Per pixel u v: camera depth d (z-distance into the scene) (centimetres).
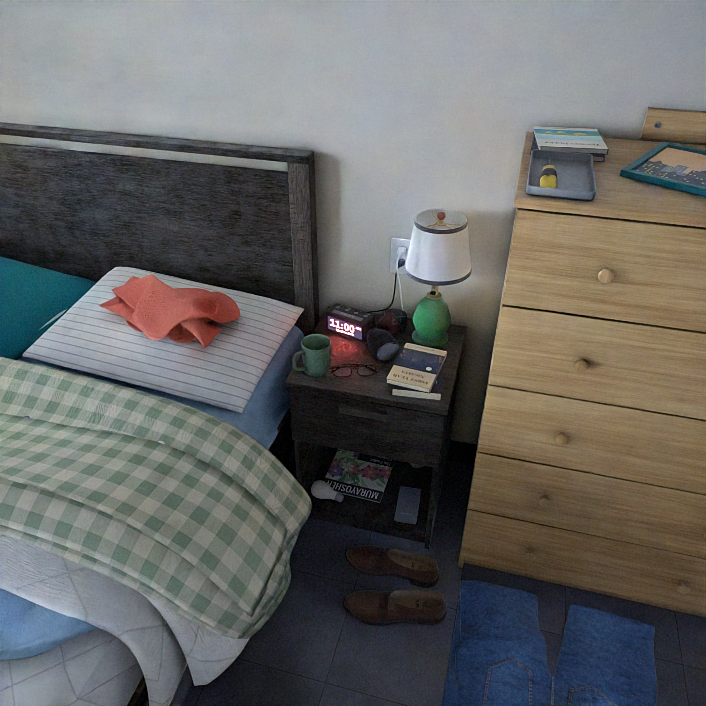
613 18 143.6
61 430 137.6
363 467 220.5
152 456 130.5
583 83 152.6
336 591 190.5
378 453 181.6
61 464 123.7
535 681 167.3
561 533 174.5
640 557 171.7
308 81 169.8
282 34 164.8
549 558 181.5
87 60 183.3
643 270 126.7
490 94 159.6
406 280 196.3
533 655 170.3
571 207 123.4
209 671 127.9
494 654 171.9
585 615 180.5
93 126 195.1
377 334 182.6
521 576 194.6
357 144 176.0
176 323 163.8
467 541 186.8
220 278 208.4
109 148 198.0
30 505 116.8
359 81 166.3
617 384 143.1
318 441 185.4
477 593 185.6
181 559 116.7
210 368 168.1
